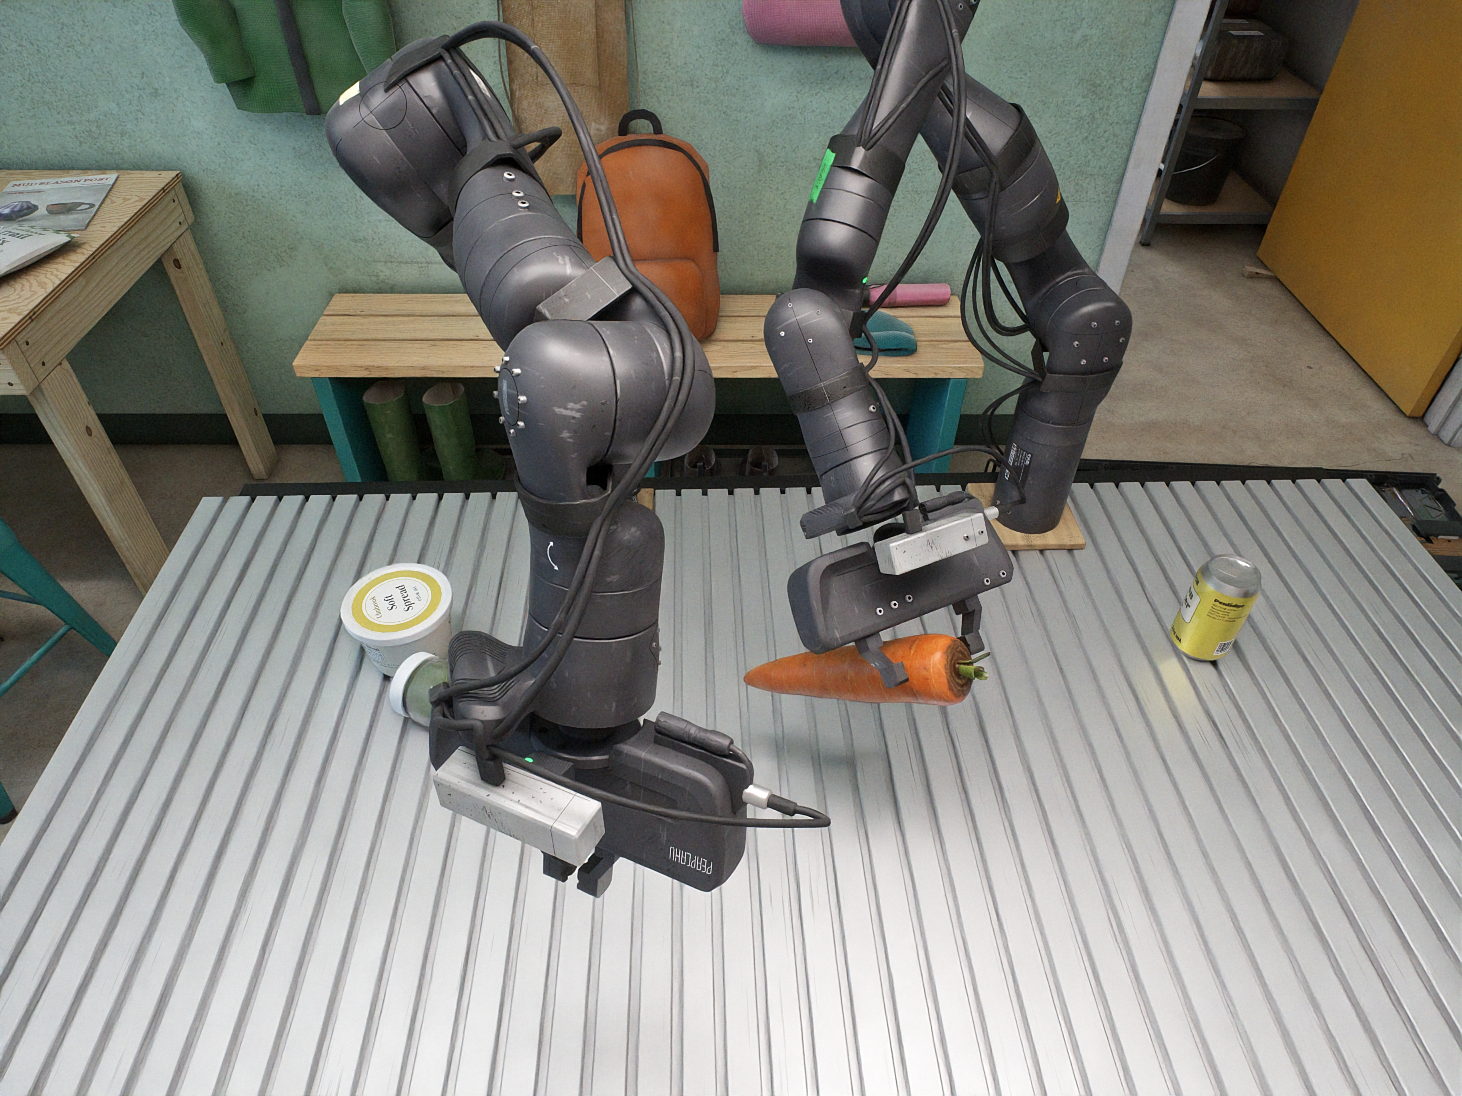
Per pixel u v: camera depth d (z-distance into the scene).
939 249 2.230
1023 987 0.825
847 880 0.897
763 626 1.136
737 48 1.932
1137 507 1.306
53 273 1.706
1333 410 2.754
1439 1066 0.781
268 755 0.995
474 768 0.497
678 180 1.887
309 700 1.050
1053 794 0.969
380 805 0.953
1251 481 1.351
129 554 1.912
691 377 0.447
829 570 0.762
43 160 2.069
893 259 2.246
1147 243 3.536
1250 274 3.355
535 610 0.492
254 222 2.168
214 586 1.178
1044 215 0.956
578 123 0.488
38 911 0.876
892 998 0.824
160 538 1.994
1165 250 3.519
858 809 0.968
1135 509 1.303
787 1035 0.795
